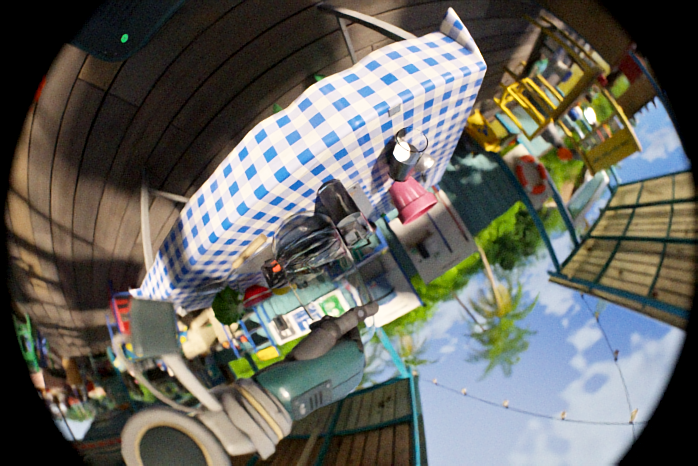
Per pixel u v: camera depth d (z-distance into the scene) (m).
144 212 0.537
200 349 2.529
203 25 0.263
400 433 1.442
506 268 13.769
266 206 0.356
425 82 0.255
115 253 0.756
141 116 0.387
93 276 0.639
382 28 0.318
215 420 0.064
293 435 1.945
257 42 0.460
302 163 0.304
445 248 2.200
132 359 0.739
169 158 0.670
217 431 0.059
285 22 0.427
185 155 0.731
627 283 0.597
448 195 2.302
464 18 0.556
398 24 0.592
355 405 2.313
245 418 0.077
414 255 2.200
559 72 1.085
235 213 0.327
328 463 1.298
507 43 0.765
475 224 2.191
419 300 2.231
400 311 2.283
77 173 0.236
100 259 0.644
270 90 0.726
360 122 0.281
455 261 2.157
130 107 0.312
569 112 0.804
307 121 0.299
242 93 0.654
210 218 0.342
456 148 2.100
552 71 1.214
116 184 0.494
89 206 0.393
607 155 0.548
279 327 0.979
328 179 0.394
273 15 0.374
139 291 0.435
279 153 0.305
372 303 0.207
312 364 0.135
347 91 0.283
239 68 0.530
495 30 0.633
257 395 0.098
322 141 0.292
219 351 3.096
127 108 0.304
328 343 0.156
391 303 2.318
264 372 0.120
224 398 0.084
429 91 0.265
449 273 7.052
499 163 2.125
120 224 0.675
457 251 2.160
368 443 1.469
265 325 2.822
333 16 0.474
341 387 0.145
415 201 0.560
